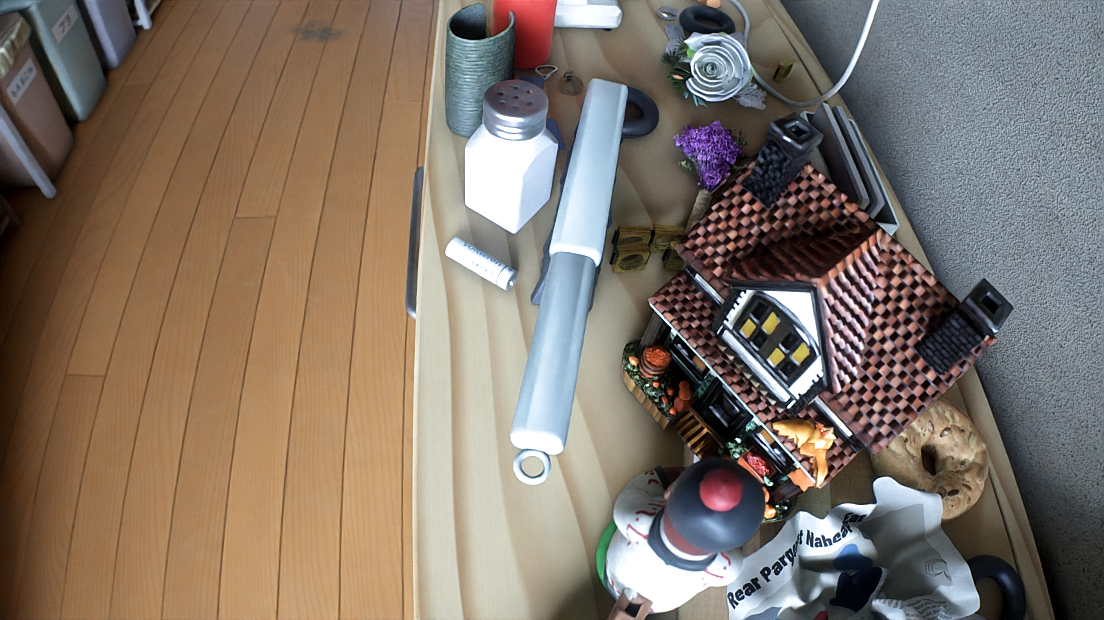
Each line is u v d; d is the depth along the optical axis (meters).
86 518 0.864
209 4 1.741
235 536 0.900
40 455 0.906
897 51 0.499
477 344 0.369
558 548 0.307
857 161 0.398
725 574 0.217
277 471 0.973
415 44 1.671
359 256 1.239
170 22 1.673
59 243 1.167
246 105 1.468
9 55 0.987
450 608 0.284
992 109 0.391
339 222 1.283
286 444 1.002
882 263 0.237
